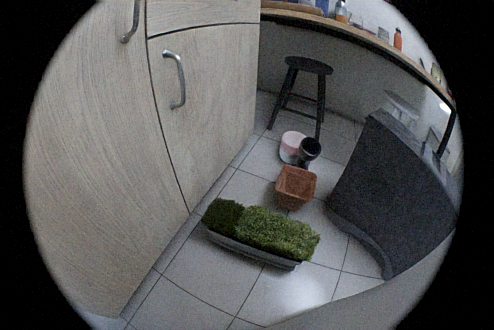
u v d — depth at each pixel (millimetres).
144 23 211
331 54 1094
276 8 546
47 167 140
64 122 159
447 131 407
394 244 457
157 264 578
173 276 554
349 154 1036
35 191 111
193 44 359
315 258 615
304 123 1243
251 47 616
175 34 295
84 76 163
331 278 548
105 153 266
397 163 401
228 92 605
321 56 1147
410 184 369
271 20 861
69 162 189
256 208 541
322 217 743
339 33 907
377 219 523
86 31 110
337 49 1039
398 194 420
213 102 547
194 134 520
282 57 1304
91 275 246
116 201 320
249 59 643
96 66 176
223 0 347
